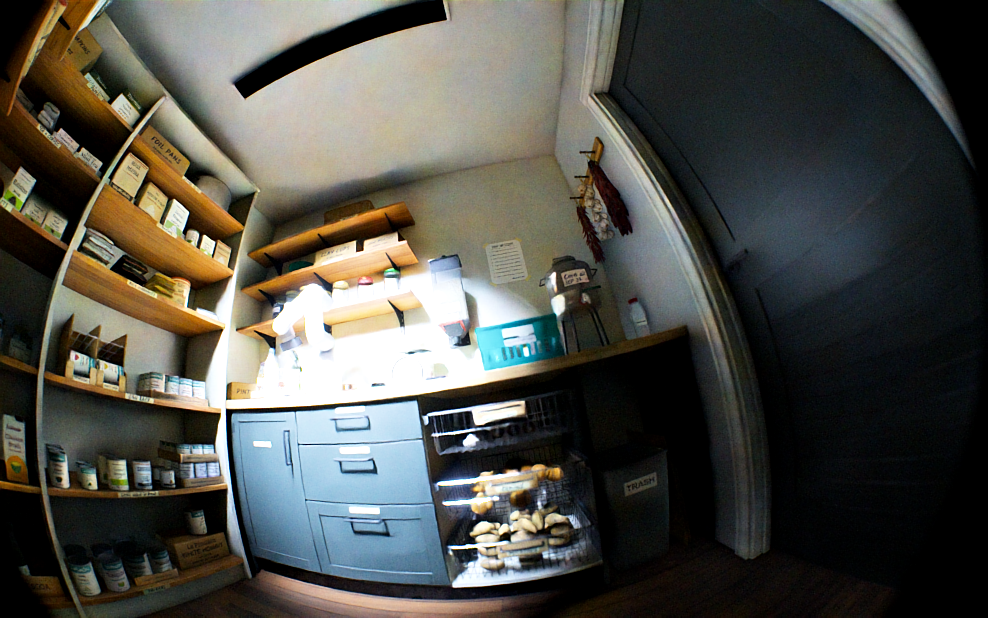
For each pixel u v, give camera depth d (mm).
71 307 456
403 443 932
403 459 912
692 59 532
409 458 911
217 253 1195
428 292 1752
